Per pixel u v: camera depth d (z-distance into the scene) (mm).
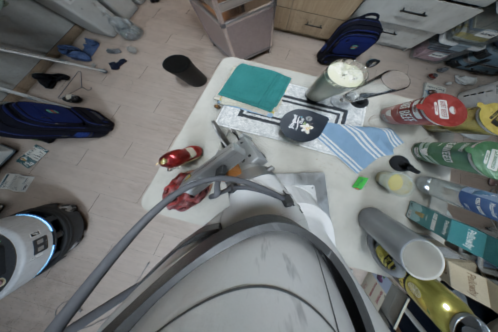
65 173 941
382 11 930
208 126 334
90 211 893
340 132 323
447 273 225
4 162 918
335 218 296
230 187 145
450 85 1188
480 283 204
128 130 1020
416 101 270
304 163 321
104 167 957
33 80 1072
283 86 351
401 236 219
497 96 941
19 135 653
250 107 335
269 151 325
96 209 897
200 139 327
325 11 954
